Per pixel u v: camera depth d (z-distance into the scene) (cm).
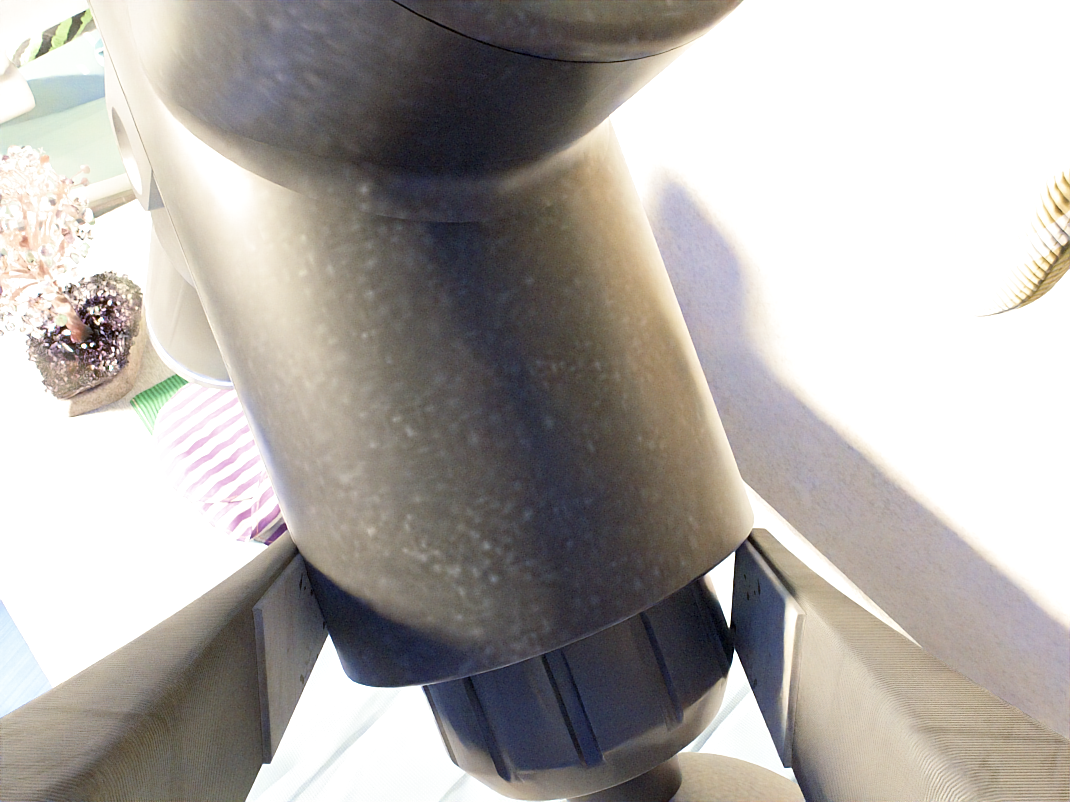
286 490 11.0
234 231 10.1
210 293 10.9
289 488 10.9
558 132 9.0
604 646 10.8
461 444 9.7
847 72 45.0
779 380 63.5
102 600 44.6
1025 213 29.2
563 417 9.9
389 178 9.4
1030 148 31.5
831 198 50.4
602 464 10.0
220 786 8.7
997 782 6.3
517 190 9.9
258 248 10.0
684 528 10.4
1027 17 36.7
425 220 9.6
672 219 62.8
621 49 7.3
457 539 9.8
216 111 9.5
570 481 9.8
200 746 8.2
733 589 12.9
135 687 7.6
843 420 60.5
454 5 6.6
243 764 9.4
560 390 9.9
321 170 9.5
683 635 11.3
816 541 71.5
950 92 41.2
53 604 44.3
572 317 10.1
